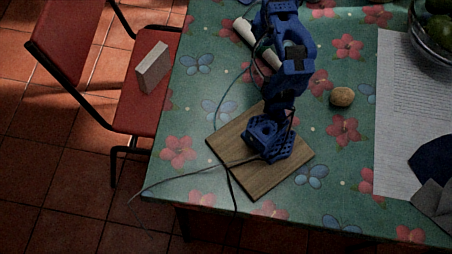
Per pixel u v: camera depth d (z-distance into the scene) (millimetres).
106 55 1830
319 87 923
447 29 843
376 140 872
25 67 1792
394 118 895
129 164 1622
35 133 1665
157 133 864
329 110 899
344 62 953
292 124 882
